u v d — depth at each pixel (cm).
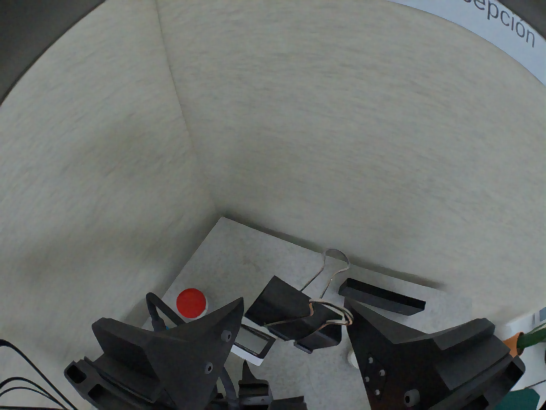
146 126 30.1
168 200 41.2
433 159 20.7
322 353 28.4
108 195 26.9
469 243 24.7
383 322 6.4
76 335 20.7
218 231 49.4
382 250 39.4
